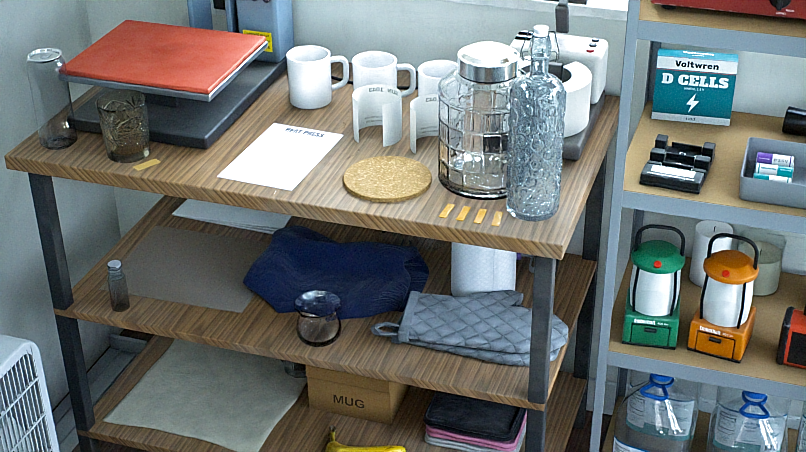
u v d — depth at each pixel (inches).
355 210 79.45
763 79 90.29
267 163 84.91
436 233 78.13
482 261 91.19
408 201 80.37
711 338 86.33
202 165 84.84
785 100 90.55
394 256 95.83
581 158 85.14
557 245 75.76
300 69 90.37
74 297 95.13
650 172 81.53
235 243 101.50
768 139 83.46
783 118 90.06
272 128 89.44
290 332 90.97
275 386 104.30
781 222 78.88
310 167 84.36
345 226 103.68
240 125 89.99
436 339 87.60
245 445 97.97
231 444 98.09
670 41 75.26
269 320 92.28
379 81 89.52
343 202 80.34
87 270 112.81
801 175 82.62
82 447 101.06
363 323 91.84
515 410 98.00
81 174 84.99
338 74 97.45
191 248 100.91
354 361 87.92
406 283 94.90
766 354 87.47
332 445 96.40
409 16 96.75
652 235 99.58
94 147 87.28
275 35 94.99
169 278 97.17
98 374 114.50
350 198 80.77
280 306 93.31
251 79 93.89
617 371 107.29
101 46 90.81
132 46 90.74
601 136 87.92
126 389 104.34
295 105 92.22
